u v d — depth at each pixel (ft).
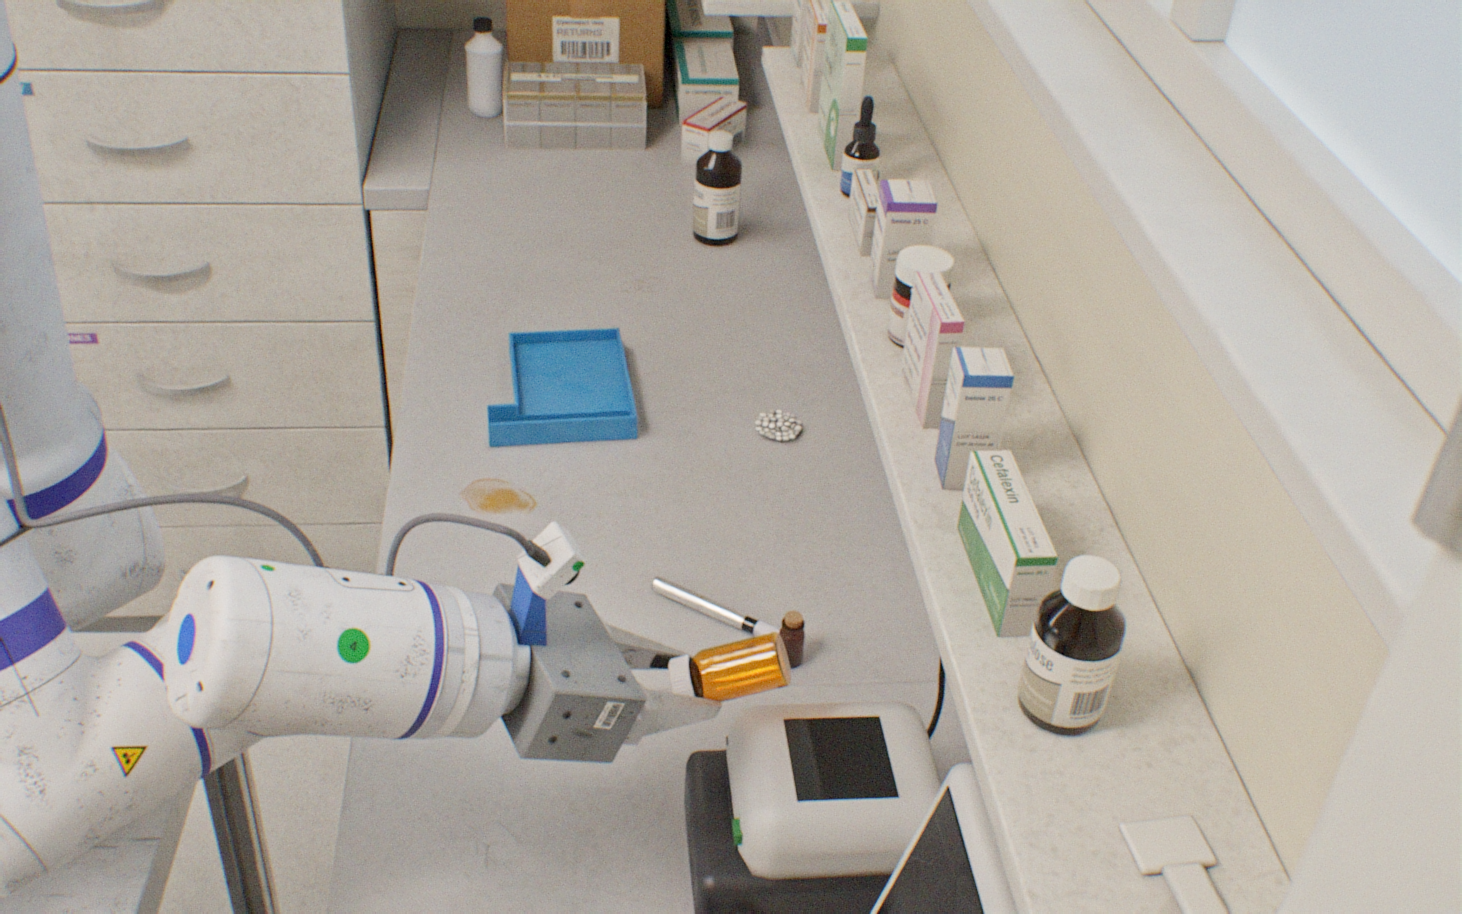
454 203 6.669
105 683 2.964
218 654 2.688
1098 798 2.573
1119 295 3.181
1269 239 2.781
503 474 5.074
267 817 7.540
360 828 3.832
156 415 7.432
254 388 7.390
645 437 5.290
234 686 2.708
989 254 4.144
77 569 3.918
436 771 3.999
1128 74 3.419
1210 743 2.692
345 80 6.499
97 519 3.917
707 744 4.126
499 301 5.999
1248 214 2.862
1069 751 2.659
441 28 8.393
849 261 4.089
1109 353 3.244
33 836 2.803
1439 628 0.815
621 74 7.230
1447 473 0.769
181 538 7.902
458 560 4.701
